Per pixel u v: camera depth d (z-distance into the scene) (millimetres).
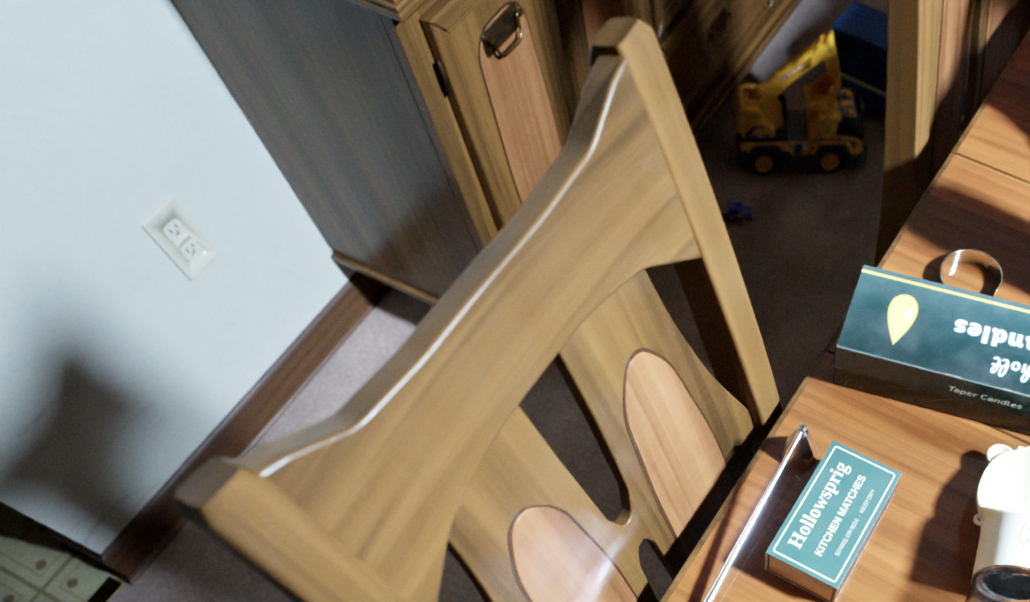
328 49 1028
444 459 415
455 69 1021
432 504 417
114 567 1382
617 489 1505
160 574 1427
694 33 1519
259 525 334
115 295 1200
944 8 826
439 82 1031
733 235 1744
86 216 1119
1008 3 971
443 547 432
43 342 1139
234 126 1253
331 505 362
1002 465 670
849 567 608
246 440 1519
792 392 1592
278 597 1414
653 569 1444
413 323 1643
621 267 484
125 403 1286
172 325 1301
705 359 1619
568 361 484
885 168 914
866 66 1770
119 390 1268
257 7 1024
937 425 700
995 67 1027
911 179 907
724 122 1873
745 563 648
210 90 1197
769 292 1686
